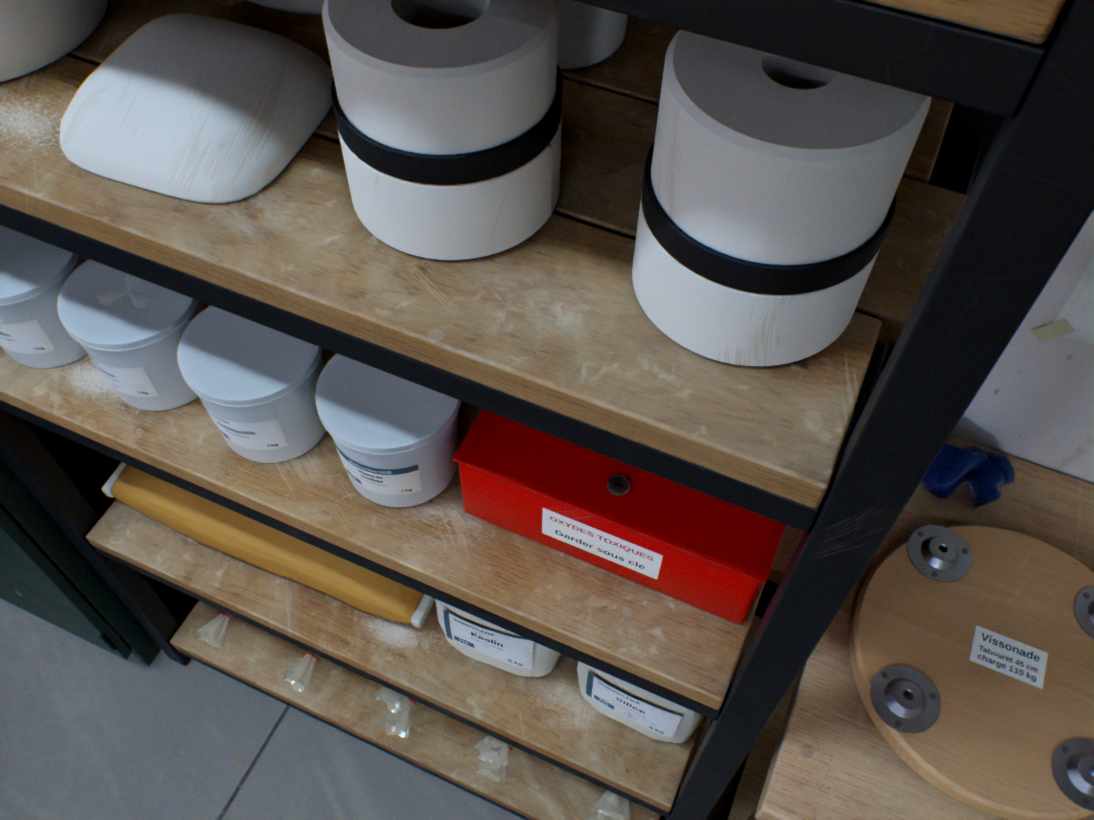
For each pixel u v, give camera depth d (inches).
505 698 50.48
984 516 42.29
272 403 36.49
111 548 55.15
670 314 24.05
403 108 22.42
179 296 38.55
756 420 23.42
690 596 36.08
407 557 37.69
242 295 27.03
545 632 36.71
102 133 27.24
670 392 23.87
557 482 34.94
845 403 23.76
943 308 16.77
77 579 60.55
